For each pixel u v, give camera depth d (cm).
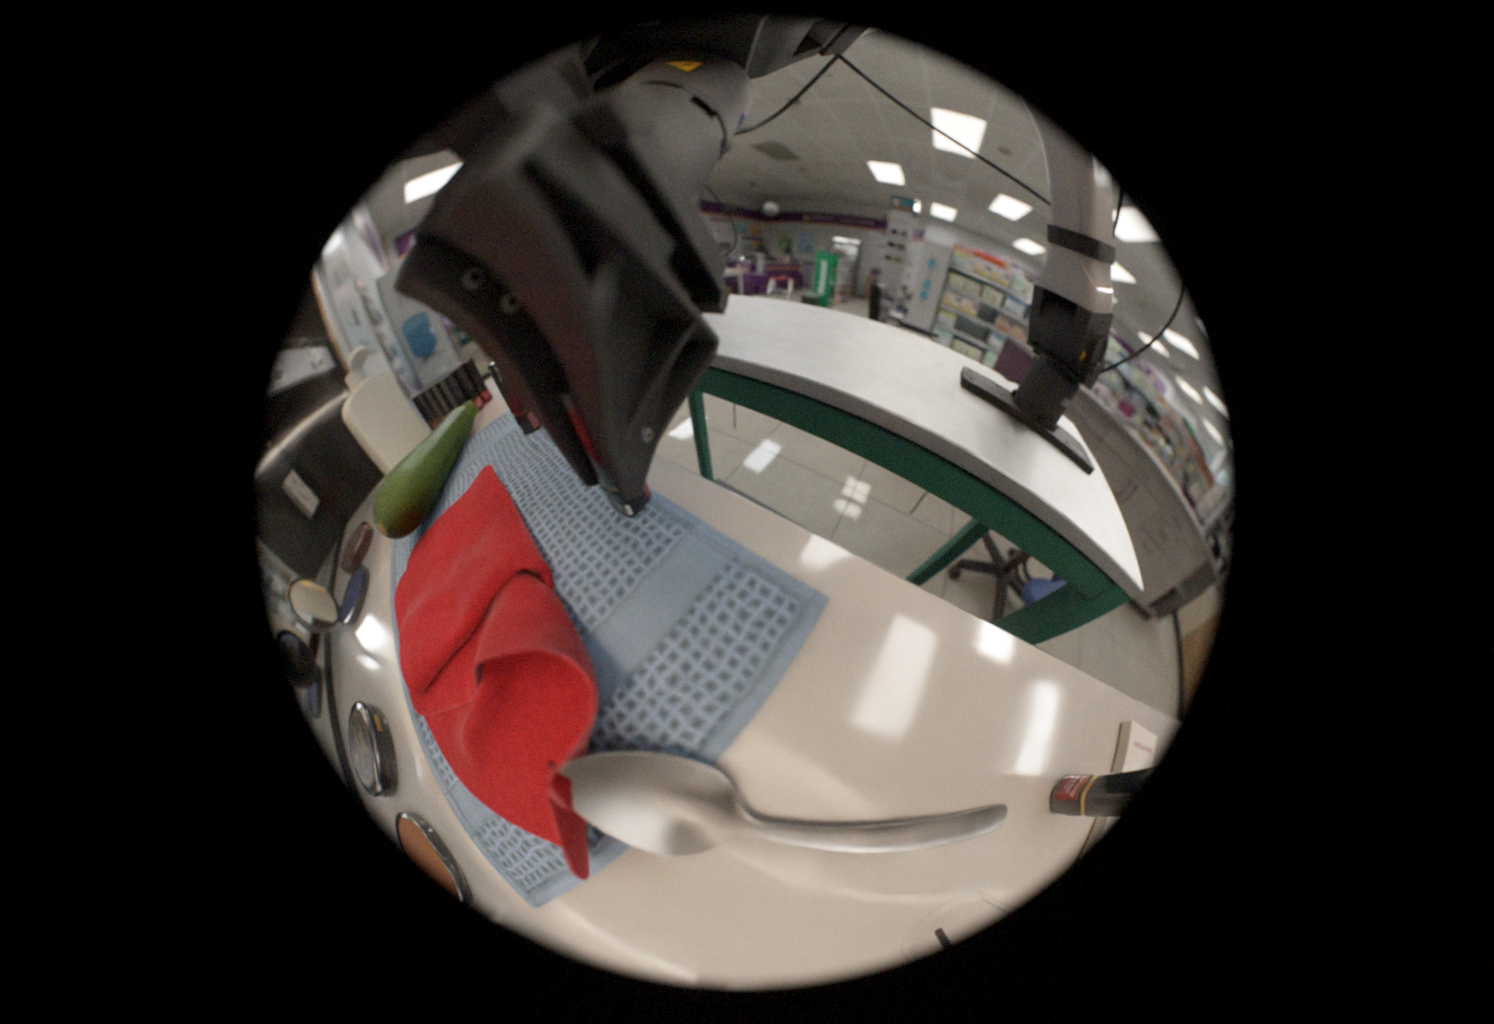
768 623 9.6
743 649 9.0
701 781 5.6
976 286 196.7
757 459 144.4
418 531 11.5
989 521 15.4
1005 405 18.0
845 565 11.5
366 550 9.3
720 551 11.7
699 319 7.4
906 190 249.9
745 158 232.5
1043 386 14.1
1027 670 6.8
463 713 5.2
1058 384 12.5
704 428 85.7
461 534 11.4
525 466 15.7
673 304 6.3
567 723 6.5
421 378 97.1
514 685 6.5
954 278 209.1
